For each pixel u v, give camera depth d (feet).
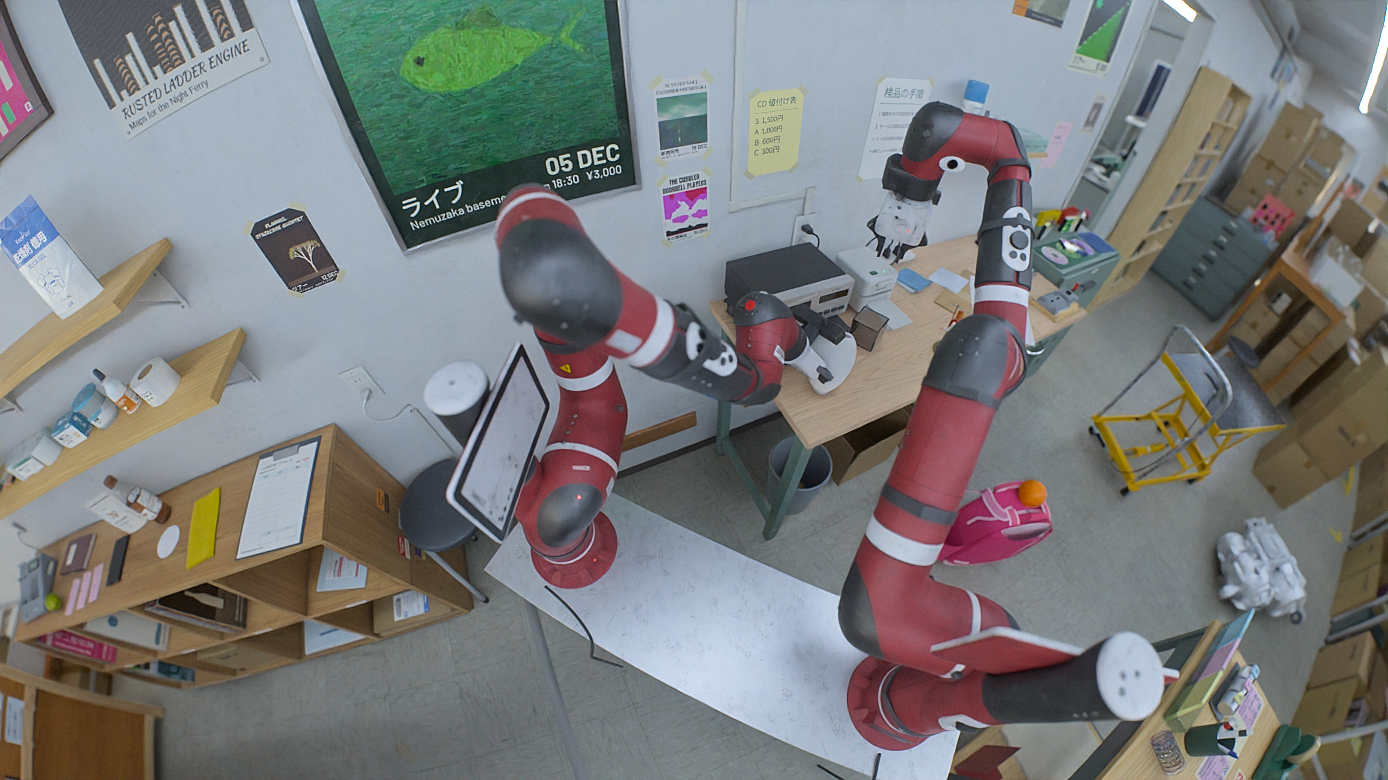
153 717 3.071
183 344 2.137
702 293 4.082
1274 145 6.065
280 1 1.261
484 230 2.713
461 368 1.625
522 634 4.689
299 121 1.728
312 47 1.479
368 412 3.404
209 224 1.791
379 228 2.403
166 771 2.778
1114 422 6.359
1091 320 8.161
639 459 5.891
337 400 3.161
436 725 3.942
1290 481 4.574
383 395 3.330
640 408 5.038
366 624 4.188
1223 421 3.843
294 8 1.299
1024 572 4.900
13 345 1.177
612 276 1.341
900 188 2.358
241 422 2.806
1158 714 1.772
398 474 4.135
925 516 1.603
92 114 0.984
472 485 1.605
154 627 2.763
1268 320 5.830
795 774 3.702
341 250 2.371
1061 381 7.009
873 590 1.726
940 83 3.184
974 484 5.792
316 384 2.957
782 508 4.533
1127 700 0.786
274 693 3.874
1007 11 2.748
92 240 1.357
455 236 2.648
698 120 2.780
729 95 2.716
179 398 1.878
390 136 2.029
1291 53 4.606
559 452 2.235
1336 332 4.251
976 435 1.563
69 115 0.887
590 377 2.254
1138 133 15.198
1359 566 3.172
